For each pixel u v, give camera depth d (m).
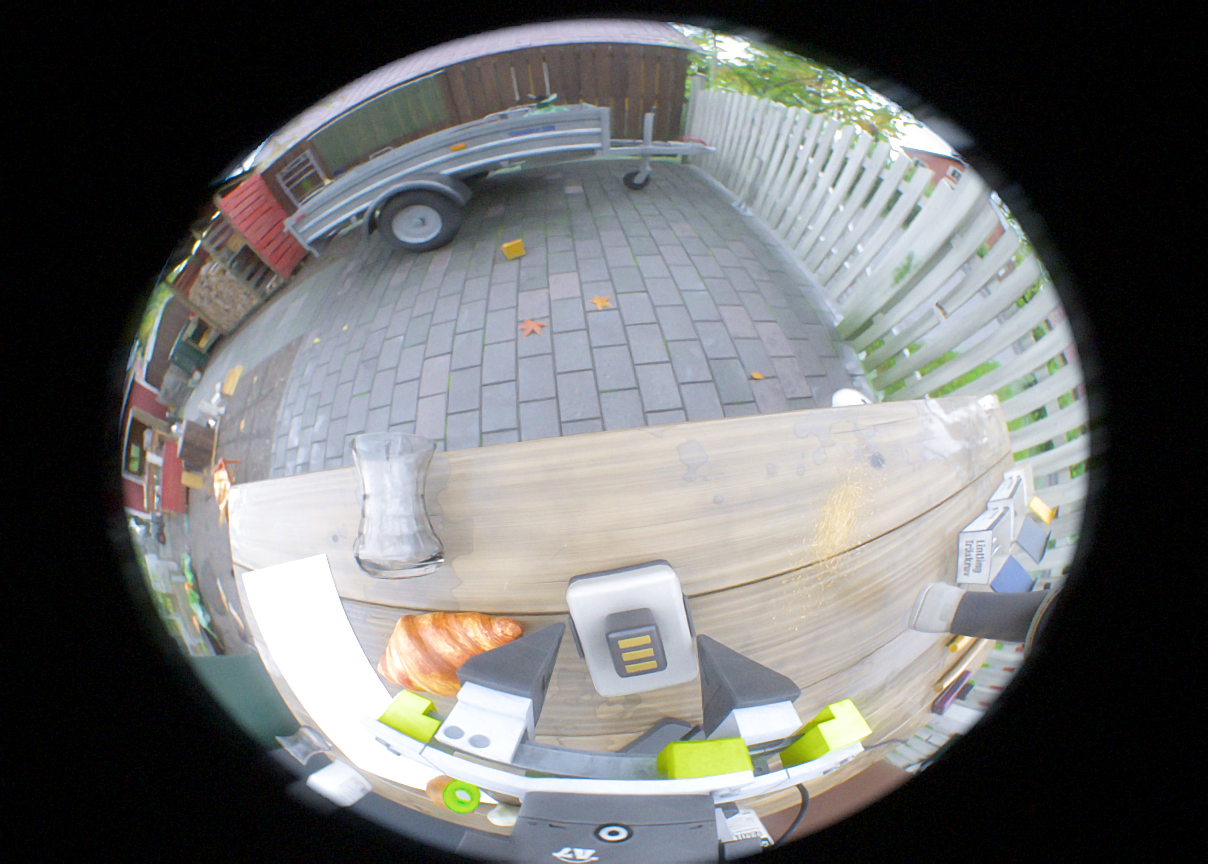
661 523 0.161
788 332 1.074
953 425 0.173
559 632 0.111
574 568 0.155
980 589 0.113
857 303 0.909
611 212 1.349
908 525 0.152
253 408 1.075
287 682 0.099
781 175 0.869
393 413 1.001
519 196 1.480
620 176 1.565
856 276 0.841
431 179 0.778
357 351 1.106
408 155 0.613
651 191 1.461
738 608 0.145
